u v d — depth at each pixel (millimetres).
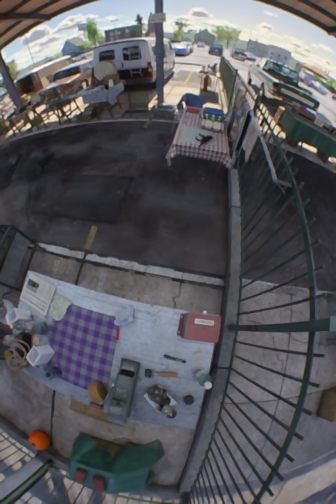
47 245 2001
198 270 1887
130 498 577
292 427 366
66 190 2360
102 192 2313
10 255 1401
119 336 923
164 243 2007
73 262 1914
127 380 738
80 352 873
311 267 631
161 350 897
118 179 2406
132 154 2640
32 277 1034
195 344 909
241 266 1618
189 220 2126
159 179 2393
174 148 1678
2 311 1260
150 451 1012
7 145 3382
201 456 974
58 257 1937
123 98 3882
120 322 938
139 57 2768
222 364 1397
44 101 2765
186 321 792
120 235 2046
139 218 2136
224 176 2443
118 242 2012
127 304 996
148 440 1157
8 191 2471
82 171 2514
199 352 889
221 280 1845
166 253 1961
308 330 536
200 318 762
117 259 1933
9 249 1377
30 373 779
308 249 671
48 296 989
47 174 2552
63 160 2681
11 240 1384
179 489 753
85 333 920
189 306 1743
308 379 438
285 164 915
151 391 771
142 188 2327
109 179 2412
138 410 748
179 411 748
